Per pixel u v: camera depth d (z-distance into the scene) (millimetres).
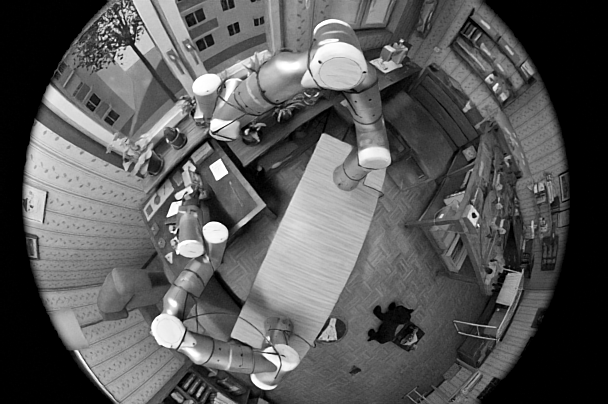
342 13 669
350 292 1417
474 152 1293
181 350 251
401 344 1252
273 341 553
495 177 828
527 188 639
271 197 1577
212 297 1030
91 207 435
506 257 991
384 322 1156
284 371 360
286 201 1572
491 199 793
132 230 881
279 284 813
